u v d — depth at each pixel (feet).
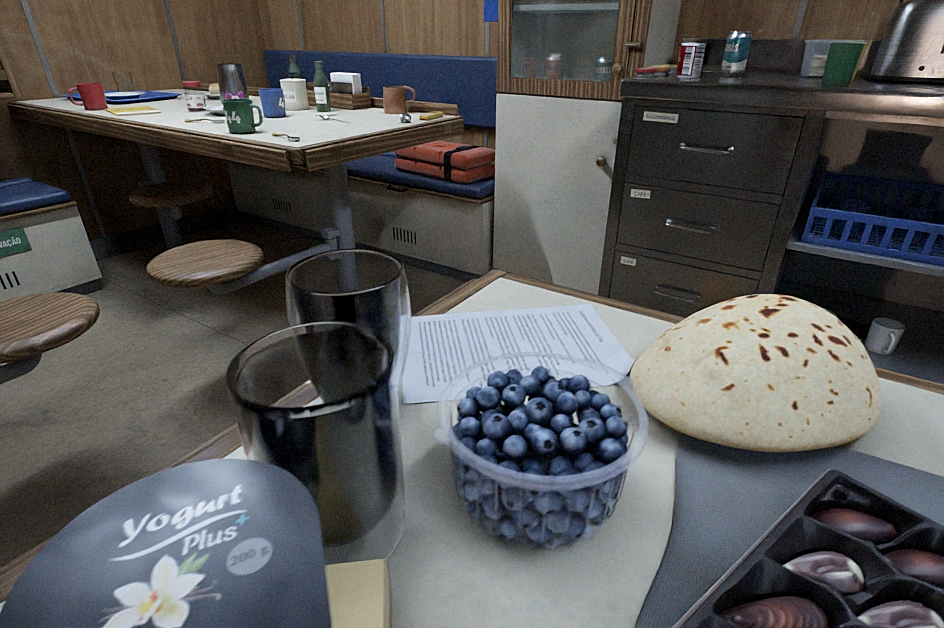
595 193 6.475
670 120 4.965
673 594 0.924
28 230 6.770
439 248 7.998
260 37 10.041
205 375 5.821
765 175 4.717
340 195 6.040
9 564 0.998
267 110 5.955
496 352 1.627
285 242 9.500
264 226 10.273
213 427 5.058
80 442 4.865
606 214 6.504
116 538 0.677
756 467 1.198
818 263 6.450
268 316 7.032
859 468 1.194
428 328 1.756
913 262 4.422
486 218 7.416
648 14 5.411
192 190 6.992
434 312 1.863
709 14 6.087
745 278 5.154
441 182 7.463
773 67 5.909
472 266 7.783
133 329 6.708
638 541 1.027
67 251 7.190
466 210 7.443
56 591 0.614
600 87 5.953
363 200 8.484
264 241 9.540
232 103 4.914
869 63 5.458
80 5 7.656
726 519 1.067
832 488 1.050
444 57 7.999
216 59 9.467
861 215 4.509
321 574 0.634
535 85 6.356
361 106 6.749
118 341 6.448
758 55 5.943
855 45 4.155
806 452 1.239
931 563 0.903
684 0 6.166
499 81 6.587
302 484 0.756
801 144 4.480
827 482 1.040
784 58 5.826
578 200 6.633
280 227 10.084
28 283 6.918
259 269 5.491
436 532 1.043
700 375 1.259
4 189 6.981
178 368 5.939
